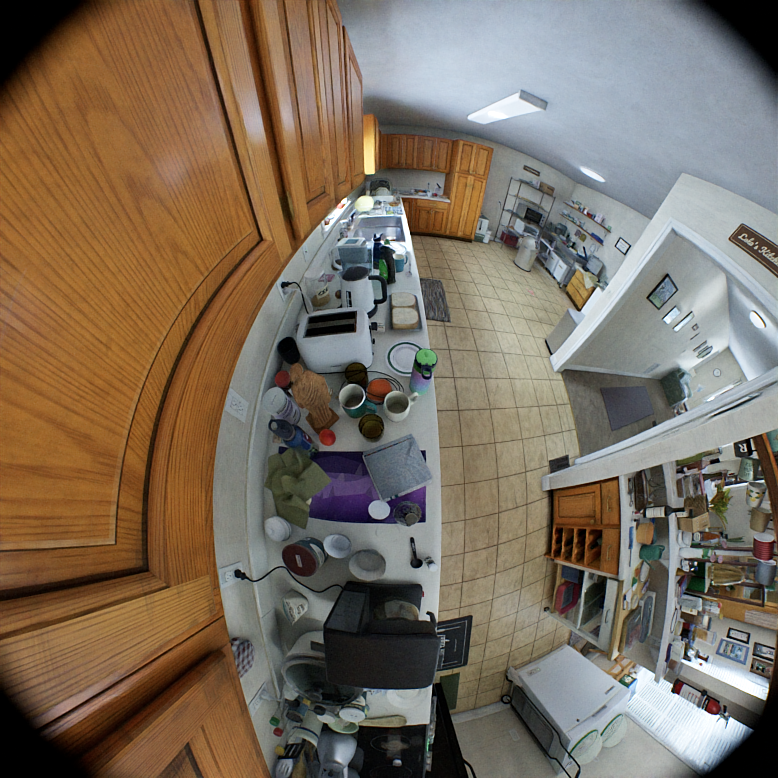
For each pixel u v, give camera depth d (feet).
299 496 1.942
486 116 1.747
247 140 0.180
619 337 4.205
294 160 0.467
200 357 0.361
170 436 0.247
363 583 1.449
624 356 5.150
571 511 3.086
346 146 1.032
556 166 3.957
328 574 1.532
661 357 4.435
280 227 0.625
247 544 1.327
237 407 1.699
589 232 5.990
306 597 1.321
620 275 2.383
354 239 2.923
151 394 0.207
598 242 5.372
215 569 0.268
